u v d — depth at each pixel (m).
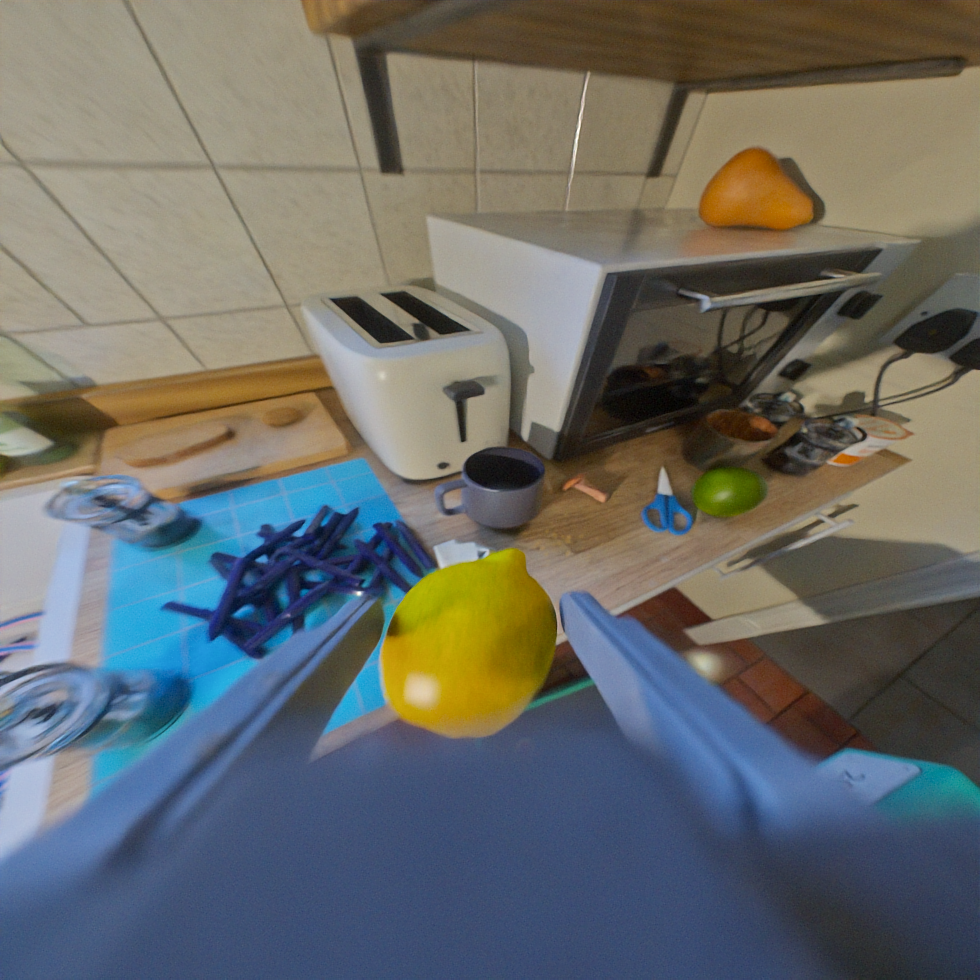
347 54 0.319
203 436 0.416
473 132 0.400
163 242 0.369
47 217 0.324
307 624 0.291
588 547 0.357
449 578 0.138
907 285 0.409
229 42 0.289
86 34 0.262
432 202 0.439
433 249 0.401
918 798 0.198
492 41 0.299
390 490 0.407
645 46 0.294
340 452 0.440
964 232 0.360
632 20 0.238
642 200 0.552
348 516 0.335
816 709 0.995
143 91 0.291
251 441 0.432
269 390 0.530
